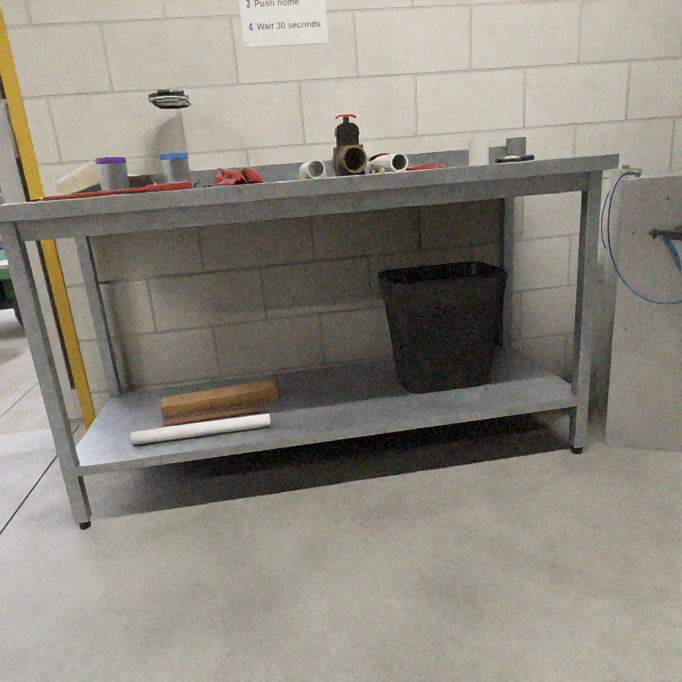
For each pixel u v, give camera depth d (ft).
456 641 3.507
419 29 6.010
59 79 5.638
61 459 4.790
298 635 3.655
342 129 5.034
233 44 5.783
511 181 4.713
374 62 6.037
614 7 6.249
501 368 6.326
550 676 3.216
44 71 5.598
